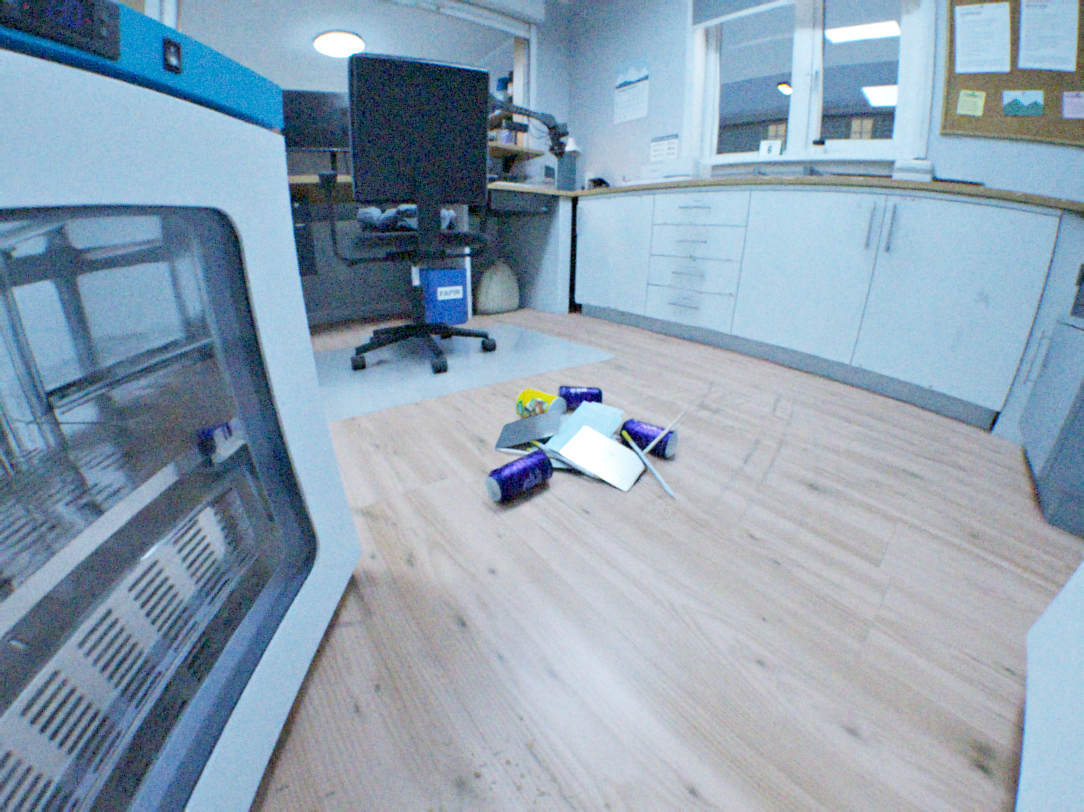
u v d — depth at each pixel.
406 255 1.236
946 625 0.382
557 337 1.822
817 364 1.402
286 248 0.318
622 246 1.970
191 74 0.173
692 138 2.020
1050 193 0.843
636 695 0.357
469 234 1.242
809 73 1.473
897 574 0.476
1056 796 0.114
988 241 0.799
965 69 0.910
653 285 1.883
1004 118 0.876
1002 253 0.776
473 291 2.802
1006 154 0.924
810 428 0.943
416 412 1.004
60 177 0.111
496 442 0.859
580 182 2.812
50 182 0.107
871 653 0.369
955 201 0.847
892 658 0.357
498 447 0.829
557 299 2.386
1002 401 0.866
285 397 0.330
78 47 0.097
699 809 0.254
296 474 0.350
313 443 0.381
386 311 2.460
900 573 0.476
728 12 1.549
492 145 2.204
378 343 1.355
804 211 1.231
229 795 0.196
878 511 0.616
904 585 0.455
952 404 1.033
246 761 0.223
